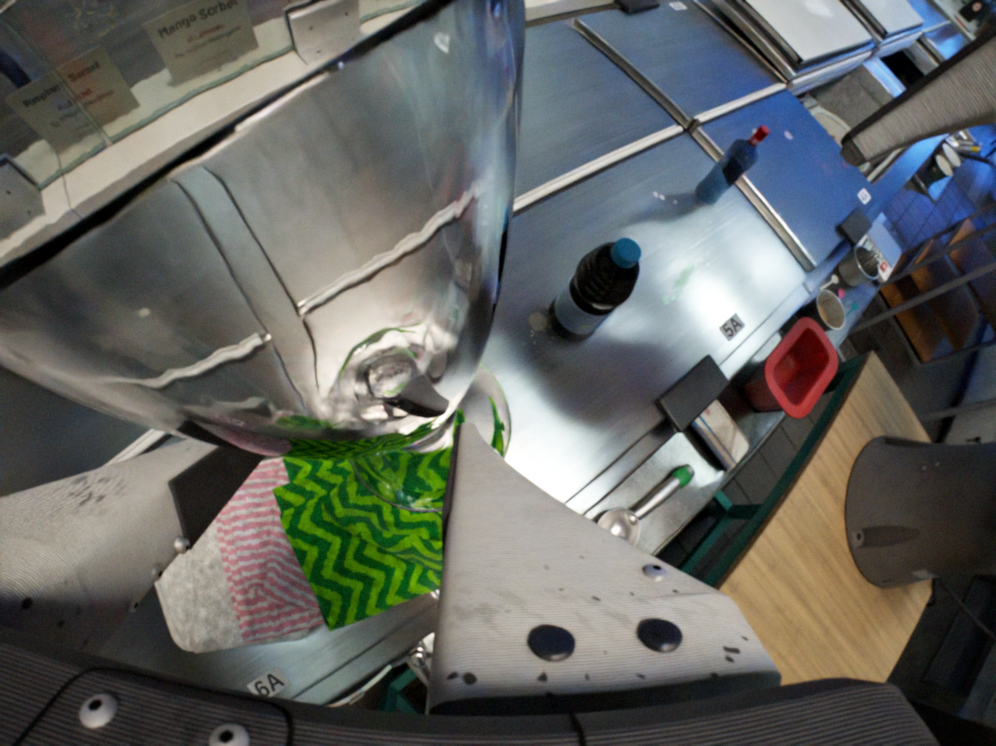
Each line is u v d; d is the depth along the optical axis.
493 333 0.507
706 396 0.519
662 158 0.622
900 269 1.874
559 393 0.502
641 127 0.633
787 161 0.684
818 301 0.751
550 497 0.072
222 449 0.085
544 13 0.696
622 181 0.595
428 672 0.436
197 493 0.075
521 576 0.051
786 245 0.660
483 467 0.083
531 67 0.633
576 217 0.565
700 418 0.635
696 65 0.714
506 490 0.074
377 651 0.427
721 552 1.407
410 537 0.373
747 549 0.507
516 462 0.476
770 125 0.705
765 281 0.596
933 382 1.811
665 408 0.506
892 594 0.519
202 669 0.366
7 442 0.377
